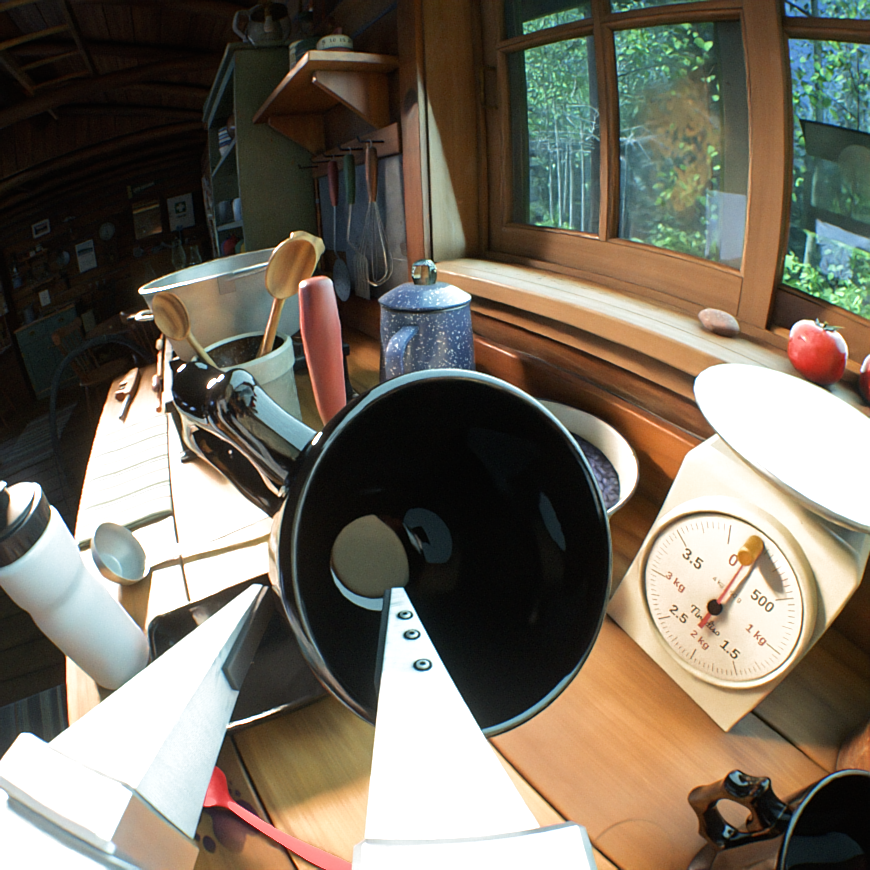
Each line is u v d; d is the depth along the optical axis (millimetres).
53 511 197
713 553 199
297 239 306
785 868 72
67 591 187
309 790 191
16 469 1999
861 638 194
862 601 197
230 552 379
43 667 889
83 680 226
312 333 254
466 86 513
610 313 376
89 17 662
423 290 440
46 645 975
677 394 378
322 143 817
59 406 2940
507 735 227
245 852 143
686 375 346
